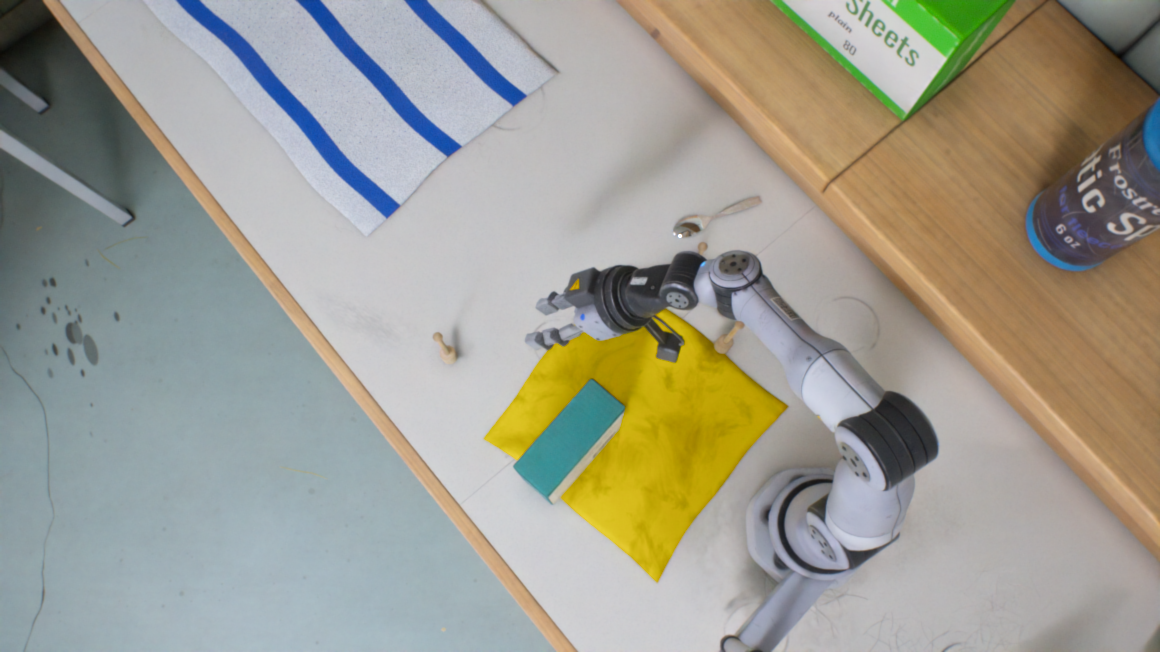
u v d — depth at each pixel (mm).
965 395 1133
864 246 1163
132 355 2073
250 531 1975
